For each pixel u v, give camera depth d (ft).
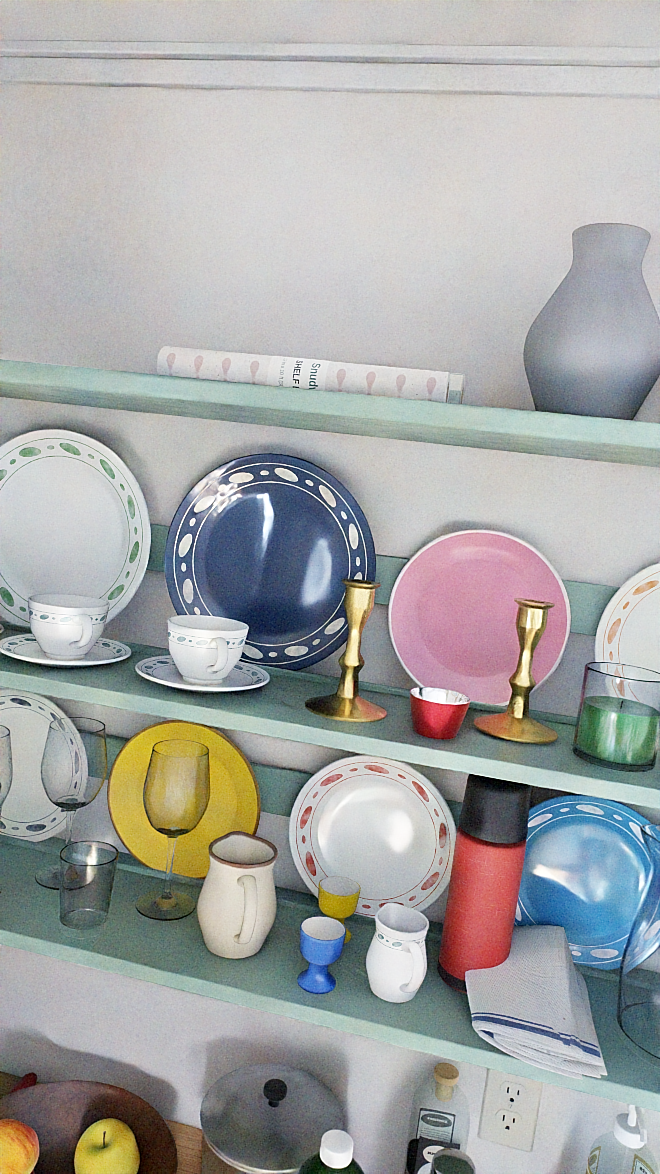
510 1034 2.632
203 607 3.463
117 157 3.461
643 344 2.550
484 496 3.273
